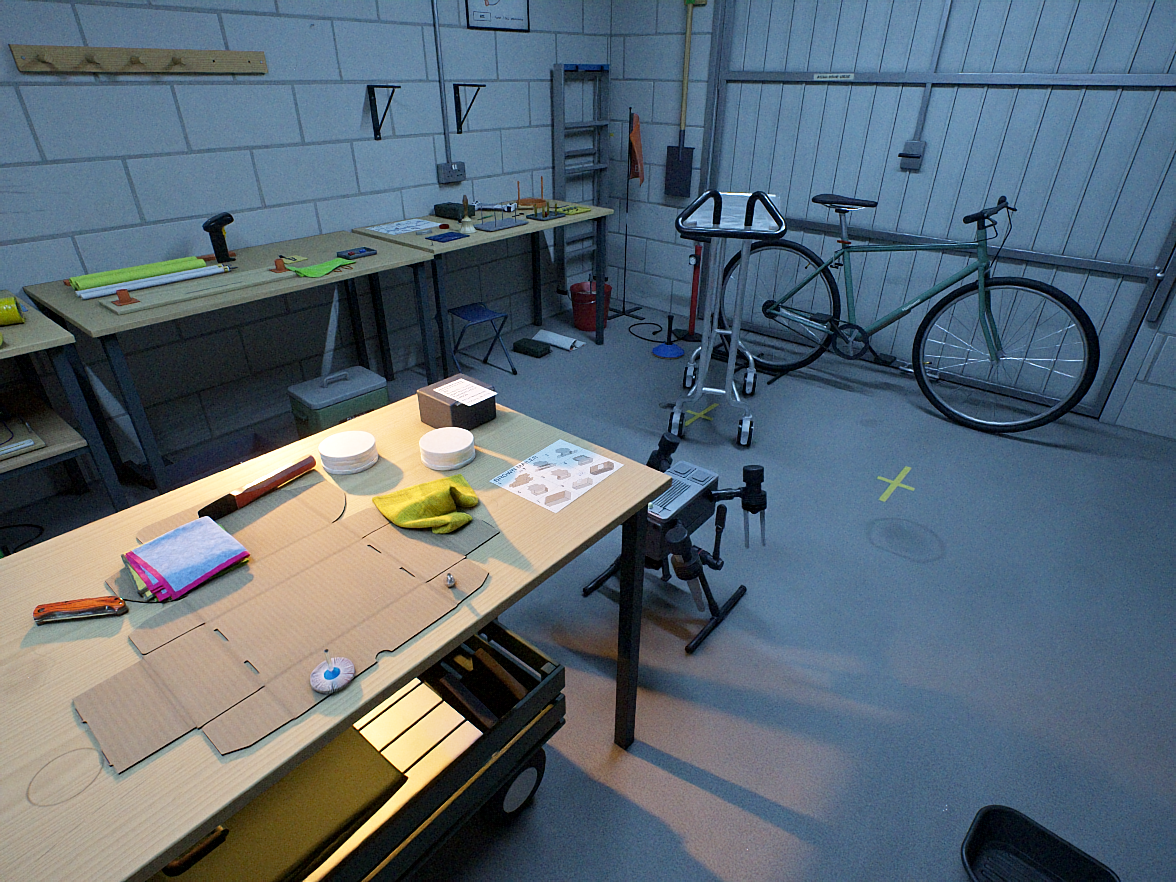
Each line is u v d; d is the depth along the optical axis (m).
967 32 2.877
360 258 2.582
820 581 2.101
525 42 3.461
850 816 1.443
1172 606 2.018
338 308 3.130
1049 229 2.952
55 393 2.387
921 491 2.554
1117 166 2.730
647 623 1.936
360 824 1.172
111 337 1.930
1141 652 1.858
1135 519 2.406
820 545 2.259
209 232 2.443
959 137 3.036
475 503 1.124
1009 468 2.706
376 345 3.357
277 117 2.656
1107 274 2.882
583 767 1.537
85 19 2.128
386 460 1.263
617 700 1.514
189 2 2.319
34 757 0.721
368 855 1.040
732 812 1.448
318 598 0.931
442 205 3.265
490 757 1.338
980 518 2.403
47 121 2.137
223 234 2.479
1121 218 2.783
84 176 2.252
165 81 2.340
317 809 1.187
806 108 3.409
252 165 2.642
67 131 2.182
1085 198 2.833
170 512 1.112
